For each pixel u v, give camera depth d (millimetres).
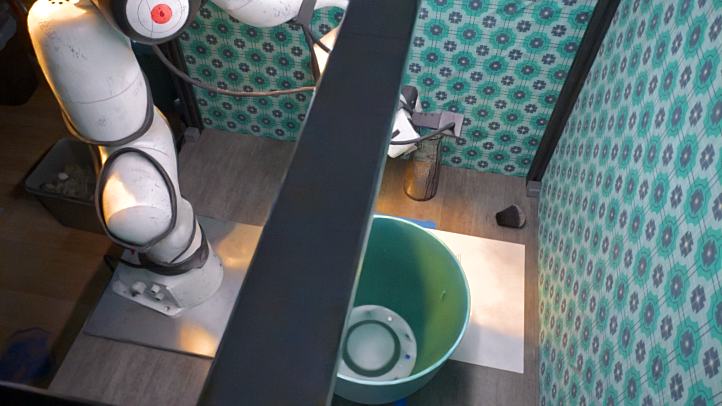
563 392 867
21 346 1827
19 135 2432
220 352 160
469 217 1249
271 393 153
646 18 780
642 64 765
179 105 1887
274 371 157
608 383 697
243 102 1316
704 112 568
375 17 267
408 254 1000
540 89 1116
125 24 583
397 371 1018
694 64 609
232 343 162
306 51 1158
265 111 1325
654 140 681
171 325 1059
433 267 972
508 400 993
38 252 2056
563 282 967
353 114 224
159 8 581
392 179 1316
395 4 275
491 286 1138
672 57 670
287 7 743
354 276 178
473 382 1013
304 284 175
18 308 1913
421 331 1048
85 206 1937
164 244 928
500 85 1128
